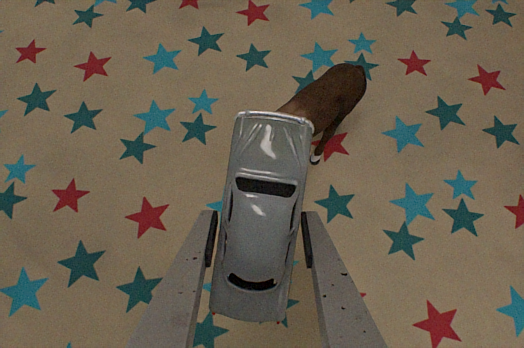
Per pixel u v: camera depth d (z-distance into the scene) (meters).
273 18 0.479
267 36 0.468
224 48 0.461
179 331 0.132
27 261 0.365
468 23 0.478
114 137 0.415
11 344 0.337
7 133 0.417
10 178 0.397
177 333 0.132
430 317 0.348
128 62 0.453
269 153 0.176
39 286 0.357
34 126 0.420
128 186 0.394
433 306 0.351
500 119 0.426
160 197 0.390
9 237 0.374
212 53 0.458
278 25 0.475
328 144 0.413
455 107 0.431
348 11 0.484
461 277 0.361
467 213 0.385
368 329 0.135
